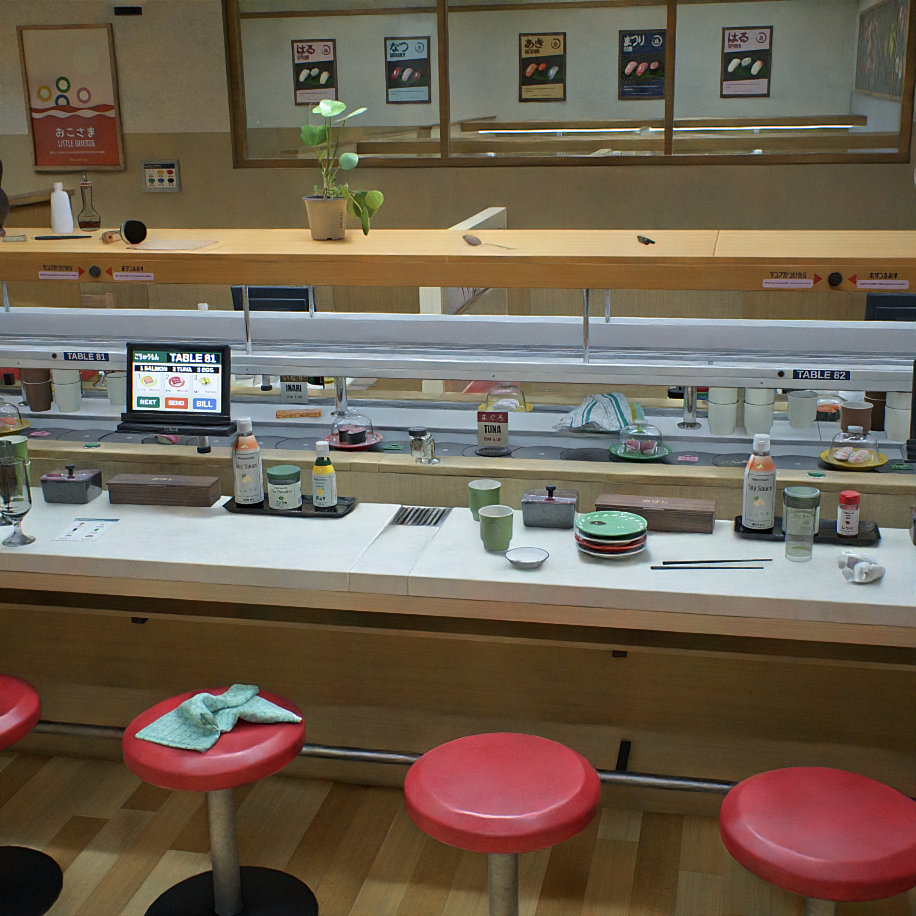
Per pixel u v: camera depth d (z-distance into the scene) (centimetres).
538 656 303.5
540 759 242.0
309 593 267.7
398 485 305.7
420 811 228.9
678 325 317.1
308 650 316.0
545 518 286.1
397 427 330.2
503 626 287.1
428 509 303.2
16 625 331.7
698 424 323.6
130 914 275.2
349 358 306.0
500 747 246.6
